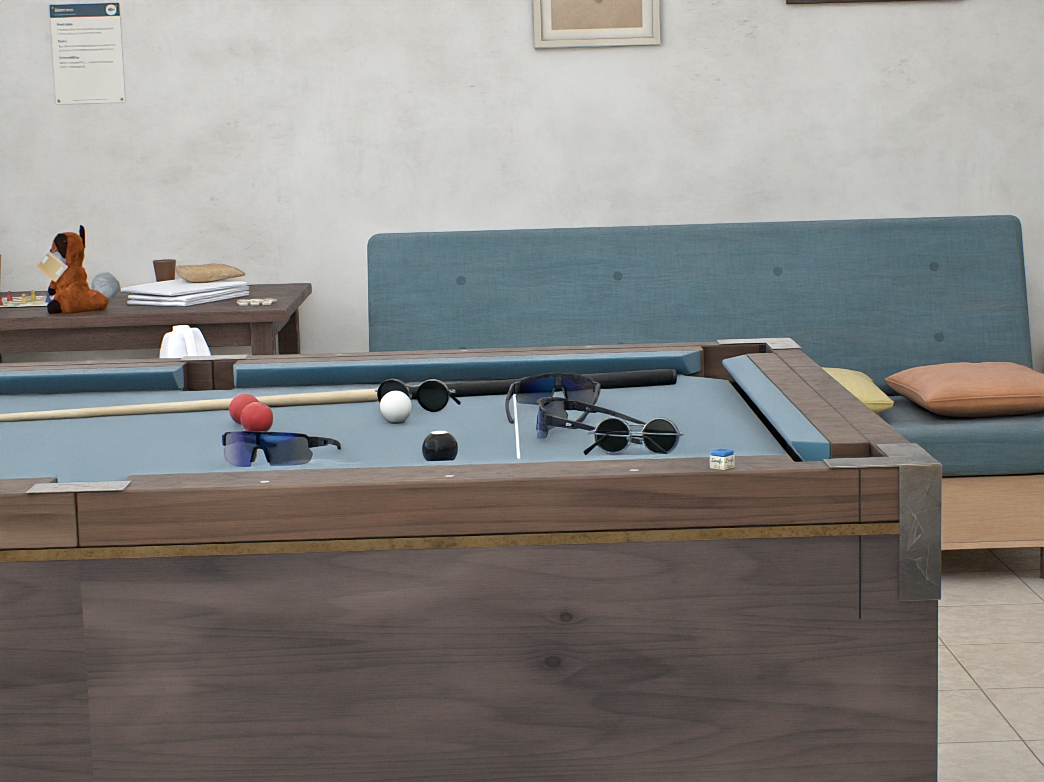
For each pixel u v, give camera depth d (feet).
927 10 19.147
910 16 19.153
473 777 7.926
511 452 9.010
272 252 19.411
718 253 18.065
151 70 19.118
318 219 19.368
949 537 16.193
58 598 7.784
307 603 7.804
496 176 19.330
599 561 7.796
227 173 19.284
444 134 19.259
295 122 19.218
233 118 19.202
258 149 19.253
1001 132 19.342
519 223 19.406
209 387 11.516
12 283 19.418
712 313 17.962
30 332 16.961
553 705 7.885
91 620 7.800
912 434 15.981
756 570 7.812
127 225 19.348
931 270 18.047
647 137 19.295
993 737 12.533
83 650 7.819
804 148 19.336
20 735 7.869
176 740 7.883
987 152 19.370
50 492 7.715
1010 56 19.229
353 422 9.961
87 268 19.407
